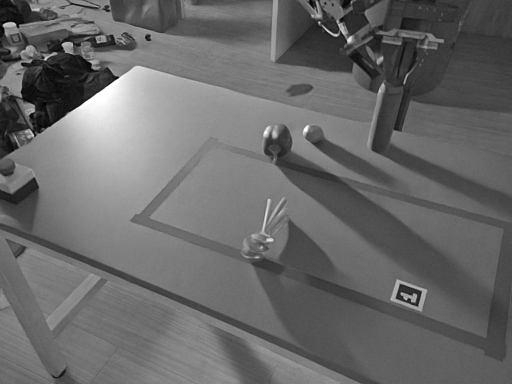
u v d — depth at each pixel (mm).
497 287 920
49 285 1924
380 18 2662
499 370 803
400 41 1078
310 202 1094
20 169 1098
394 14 1010
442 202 1088
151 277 941
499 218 1050
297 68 3194
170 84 1482
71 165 1197
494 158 1198
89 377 1645
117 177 1164
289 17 3217
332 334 847
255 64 3241
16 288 1321
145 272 951
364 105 2857
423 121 2724
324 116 1348
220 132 1298
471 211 1067
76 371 1661
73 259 1037
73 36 3527
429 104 2846
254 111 1372
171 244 1004
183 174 1170
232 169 1183
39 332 1467
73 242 1011
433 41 1072
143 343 1730
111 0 3607
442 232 1022
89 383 1630
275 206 1085
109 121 1337
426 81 2851
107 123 1330
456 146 1236
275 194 1115
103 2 3965
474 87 2964
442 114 2768
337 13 1090
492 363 812
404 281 930
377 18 2695
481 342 838
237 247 996
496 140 2580
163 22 3535
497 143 2561
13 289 1313
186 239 1013
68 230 1037
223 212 1072
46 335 1501
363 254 979
